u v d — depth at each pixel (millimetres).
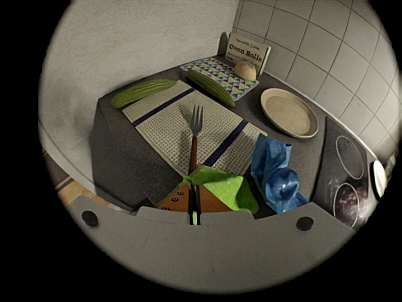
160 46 387
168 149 243
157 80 332
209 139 280
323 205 185
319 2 308
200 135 283
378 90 265
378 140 300
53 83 137
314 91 489
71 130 232
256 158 239
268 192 187
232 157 259
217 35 563
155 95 345
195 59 550
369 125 334
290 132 311
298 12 388
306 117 402
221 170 235
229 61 607
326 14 316
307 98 517
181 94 368
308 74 479
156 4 283
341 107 423
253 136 308
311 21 373
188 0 350
